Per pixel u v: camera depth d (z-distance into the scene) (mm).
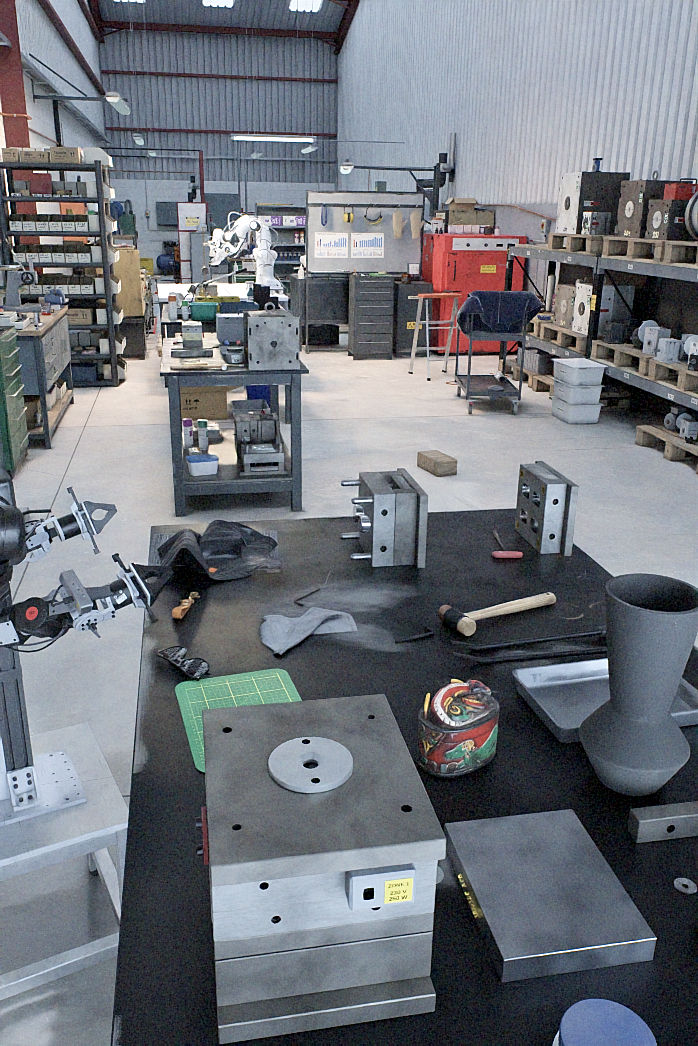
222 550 2238
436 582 2142
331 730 1097
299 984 976
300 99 22871
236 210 23495
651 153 8082
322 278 10940
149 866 1208
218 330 6001
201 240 18283
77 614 1663
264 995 972
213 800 965
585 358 7989
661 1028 979
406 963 995
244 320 5226
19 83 8742
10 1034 1963
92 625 1687
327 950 966
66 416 7693
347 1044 955
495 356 11181
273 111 22852
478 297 7607
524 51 10821
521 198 11209
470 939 1095
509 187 11532
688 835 1278
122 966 1049
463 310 7594
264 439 5675
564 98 9789
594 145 9149
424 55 15051
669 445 6580
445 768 1396
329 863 893
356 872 909
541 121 10440
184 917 1123
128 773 2871
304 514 5320
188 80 22246
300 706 1149
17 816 1934
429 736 1391
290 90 22788
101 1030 1976
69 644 3707
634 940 1051
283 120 23004
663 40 7777
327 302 11200
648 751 1316
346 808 955
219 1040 950
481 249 10719
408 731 1529
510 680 1700
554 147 10110
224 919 925
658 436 6713
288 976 969
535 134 10643
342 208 10701
